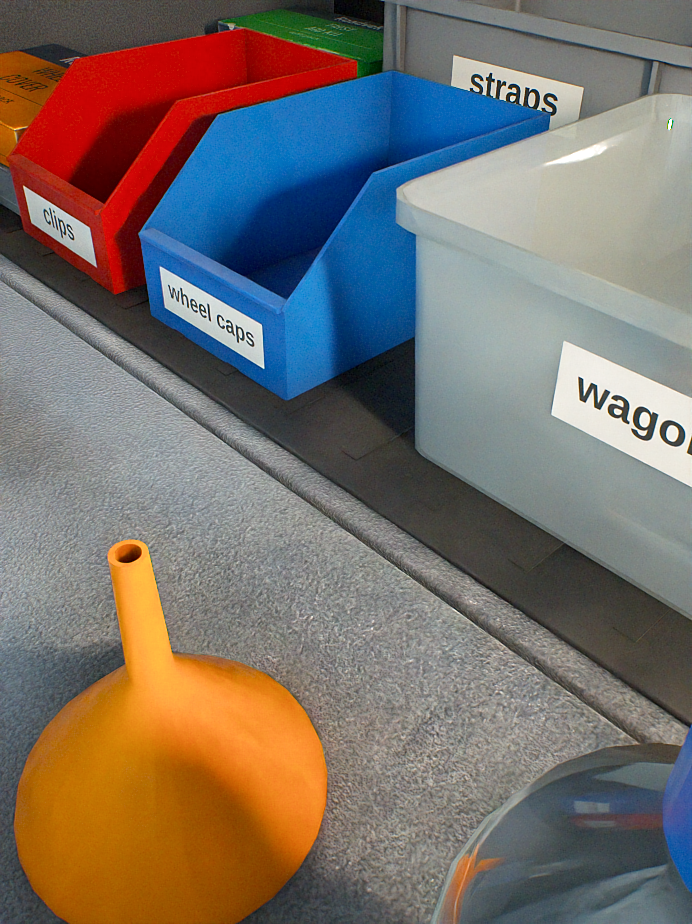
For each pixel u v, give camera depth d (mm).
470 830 327
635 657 386
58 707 368
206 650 393
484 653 392
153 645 281
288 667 386
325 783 339
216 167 603
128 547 268
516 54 705
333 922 300
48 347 598
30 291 662
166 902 292
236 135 602
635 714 367
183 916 293
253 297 513
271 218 659
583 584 421
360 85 659
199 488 481
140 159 611
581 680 381
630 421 373
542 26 668
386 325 574
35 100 763
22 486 482
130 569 260
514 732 360
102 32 983
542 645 396
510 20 686
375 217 519
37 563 435
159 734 292
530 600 412
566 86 684
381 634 401
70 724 318
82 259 668
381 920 301
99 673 382
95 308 633
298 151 647
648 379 356
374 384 557
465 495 472
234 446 520
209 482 485
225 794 300
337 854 319
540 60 692
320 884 311
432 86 653
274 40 758
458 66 750
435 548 440
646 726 363
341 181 692
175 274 575
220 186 612
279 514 465
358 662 388
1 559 437
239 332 546
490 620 409
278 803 313
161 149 618
